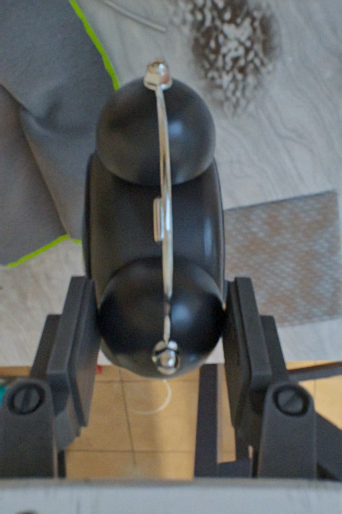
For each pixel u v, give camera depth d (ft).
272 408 0.357
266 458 0.325
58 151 1.166
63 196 1.247
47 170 1.208
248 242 1.333
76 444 5.093
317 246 1.316
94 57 1.139
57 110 1.188
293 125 1.195
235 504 0.255
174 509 0.252
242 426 0.418
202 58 1.149
